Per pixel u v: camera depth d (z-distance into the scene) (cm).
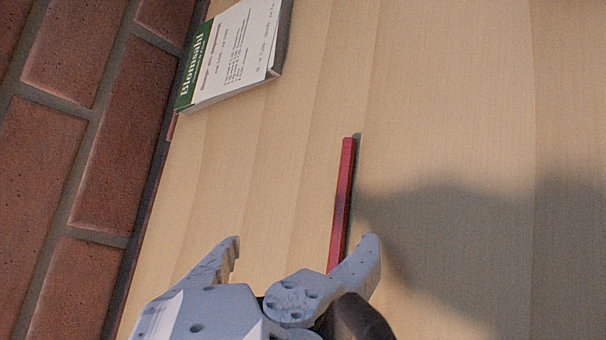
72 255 38.9
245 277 29.7
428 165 22.5
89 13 41.8
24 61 37.5
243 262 30.4
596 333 15.4
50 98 38.8
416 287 20.7
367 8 30.1
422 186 22.3
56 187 38.5
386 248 22.6
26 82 37.5
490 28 22.6
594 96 18.0
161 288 36.8
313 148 29.2
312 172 28.5
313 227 26.8
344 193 24.9
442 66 24.0
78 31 40.9
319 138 29.1
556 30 20.1
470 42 23.2
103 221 41.2
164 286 36.6
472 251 19.4
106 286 40.9
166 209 40.9
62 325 37.9
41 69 38.3
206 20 49.2
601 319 15.4
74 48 40.5
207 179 37.5
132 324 38.2
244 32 38.9
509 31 21.8
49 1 39.4
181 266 35.8
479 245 19.3
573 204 17.2
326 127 29.0
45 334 36.9
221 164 36.7
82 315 39.2
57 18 39.6
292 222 28.2
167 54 47.8
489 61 22.0
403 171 23.5
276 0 36.8
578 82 18.6
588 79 18.4
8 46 36.4
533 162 18.8
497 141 20.3
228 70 38.7
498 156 20.0
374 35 28.7
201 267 18.1
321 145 28.7
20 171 36.5
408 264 21.4
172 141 44.9
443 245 20.5
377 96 26.7
